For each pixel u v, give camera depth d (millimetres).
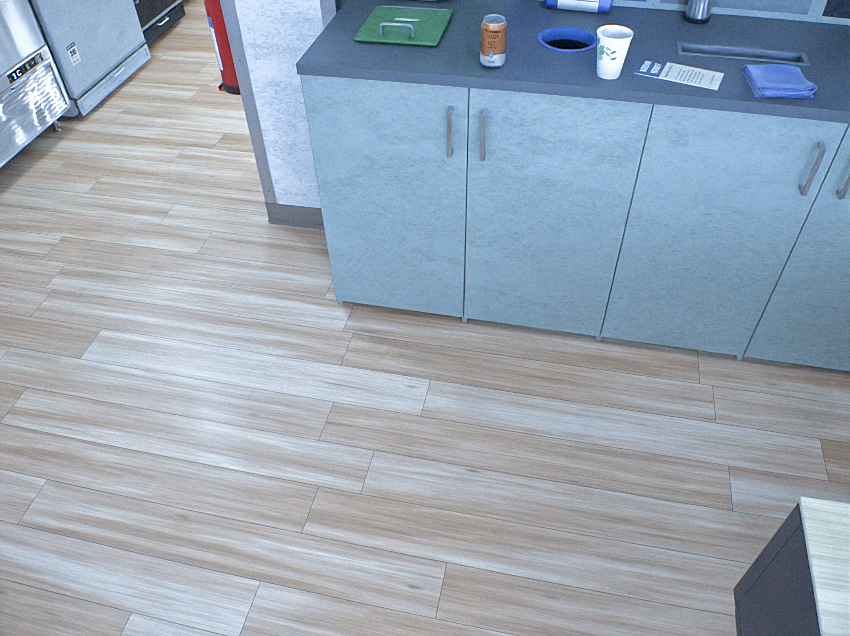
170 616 1689
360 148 1951
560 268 2108
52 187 3067
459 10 2028
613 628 1648
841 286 1927
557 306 2225
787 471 1945
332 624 1670
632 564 1762
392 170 1982
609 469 1966
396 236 2160
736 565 1751
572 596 1707
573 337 2338
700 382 2186
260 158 2613
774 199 1781
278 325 2409
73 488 1955
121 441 2069
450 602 1704
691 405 2122
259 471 1986
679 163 1769
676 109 1667
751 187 1771
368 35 1875
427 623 1668
